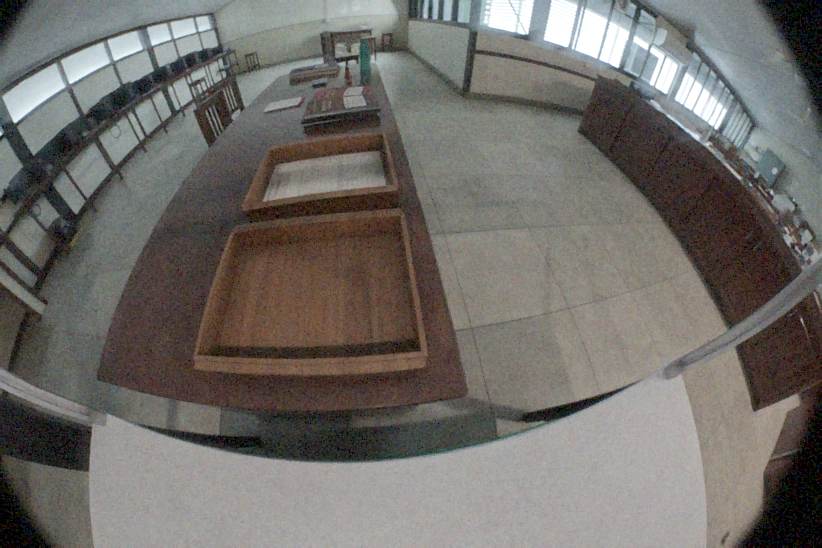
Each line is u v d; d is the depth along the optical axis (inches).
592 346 40.43
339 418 35.03
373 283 16.09
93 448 6.90
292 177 23.28
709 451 18.12
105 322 40.85
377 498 9.03
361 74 51.26
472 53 101.00
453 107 111.19
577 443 9.84
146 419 29.52
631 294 47.03
